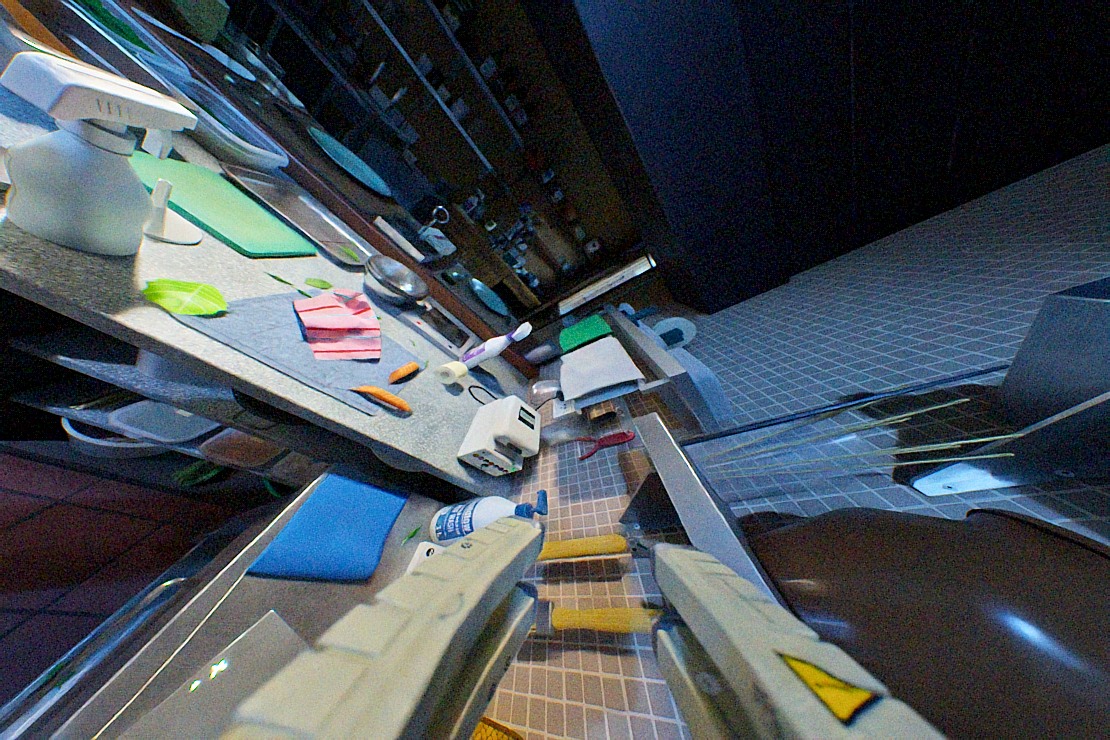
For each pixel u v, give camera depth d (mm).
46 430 574
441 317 717
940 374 313
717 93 423
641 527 350
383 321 559
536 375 1016
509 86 1816
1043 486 212
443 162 2127
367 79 1815
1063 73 408
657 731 216
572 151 2041
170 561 636
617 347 446
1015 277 358
